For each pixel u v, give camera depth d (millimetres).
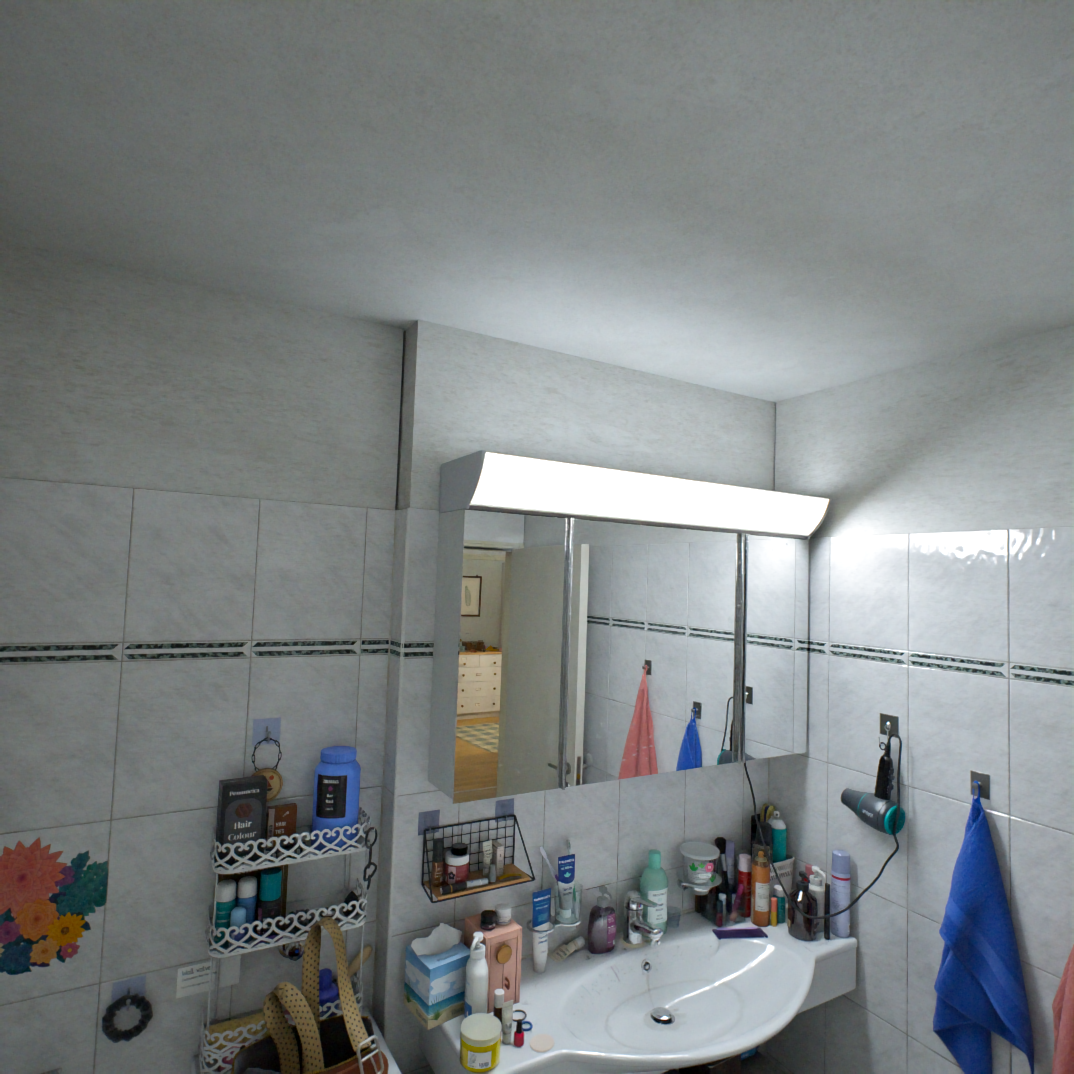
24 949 1322
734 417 2236
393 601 1705
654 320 1643
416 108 925
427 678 1663
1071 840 1518
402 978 1609
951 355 1814
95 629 1397
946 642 1779
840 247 1261
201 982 1474
